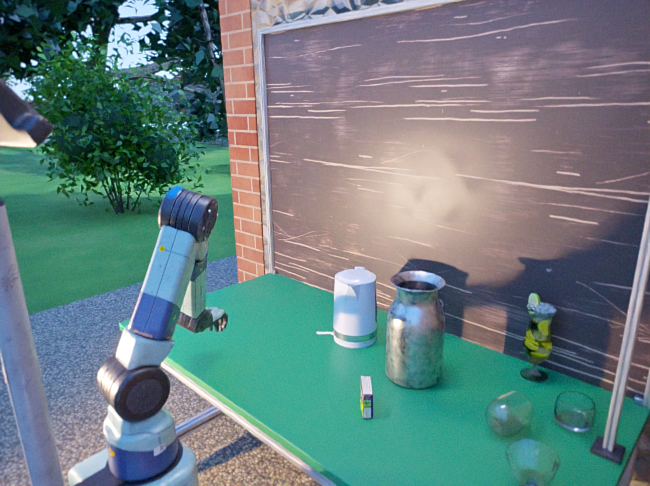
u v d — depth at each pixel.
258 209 2.352
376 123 1.659
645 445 1.379
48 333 3.340
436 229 1.583
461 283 1.561
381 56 1.585
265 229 2.363
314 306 1.878
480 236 1.477
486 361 1.465
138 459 0.968
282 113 1.983
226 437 2.272
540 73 1.254
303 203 2.015
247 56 2.157
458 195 1.499
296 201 2.043
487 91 1.362
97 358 3.000
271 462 2.110
